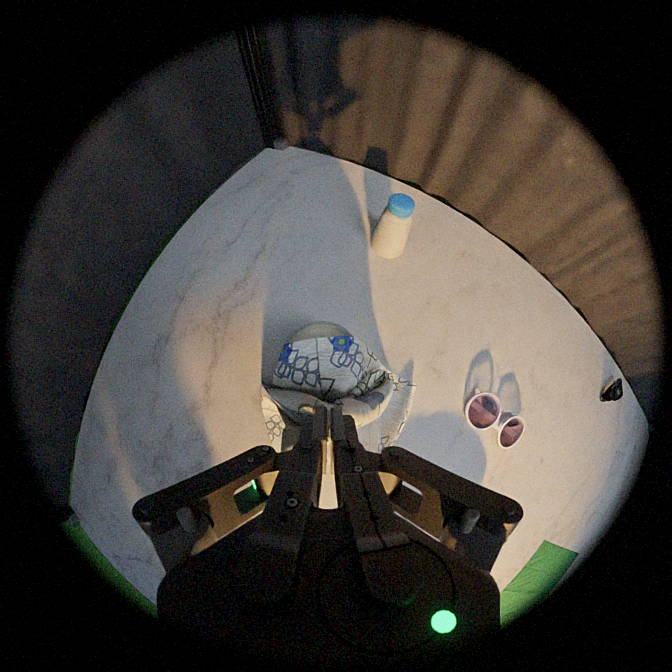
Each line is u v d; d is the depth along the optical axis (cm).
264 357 32.1
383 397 19.3
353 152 38.4
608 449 26.3
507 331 32.7
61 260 16.5
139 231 29.7
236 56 16.4
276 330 32.8
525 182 22.6
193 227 37.3
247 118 31.8
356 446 8.5
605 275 22.2
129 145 16.4
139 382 31.1
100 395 30.4
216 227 37.0
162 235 35.7
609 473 24.6
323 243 35.7
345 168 40.0
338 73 20.4
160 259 36.0
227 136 32.1
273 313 33.3
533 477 27.2
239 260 35.3
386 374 23.4
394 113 25.4
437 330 32.7
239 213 37.6
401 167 36.3
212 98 21.9
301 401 14.4
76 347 25.2
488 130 19.4
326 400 20.2
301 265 34.9
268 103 29.6
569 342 32.2
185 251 36.1
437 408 30.5
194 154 29.0
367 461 7.5
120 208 23.0
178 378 31.4
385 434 28.8
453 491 5.5
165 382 31.2
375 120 28.5
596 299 27.7
